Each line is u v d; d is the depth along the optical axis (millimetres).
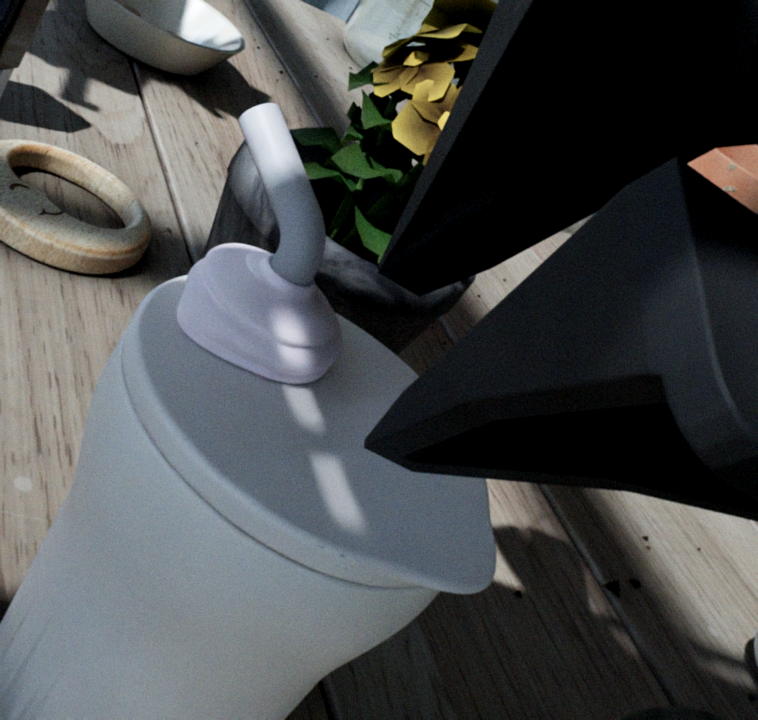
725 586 403
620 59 147
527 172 162
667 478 125
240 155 335
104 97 516
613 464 132
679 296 86
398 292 304
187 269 406
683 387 81
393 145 329
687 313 85
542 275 112
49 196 401
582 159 160
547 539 368
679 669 339
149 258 399
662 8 142
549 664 309
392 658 278
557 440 140
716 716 245
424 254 176
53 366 312
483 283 557
